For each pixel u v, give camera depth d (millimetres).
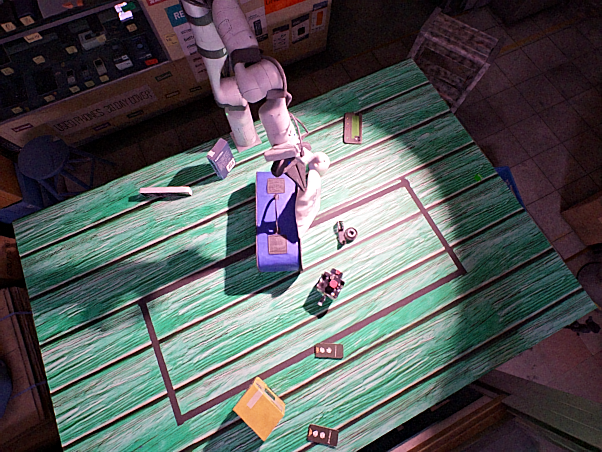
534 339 1053
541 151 2264
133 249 1142
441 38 1615
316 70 2477
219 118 2342
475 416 960
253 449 957
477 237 1158
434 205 1196
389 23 2624
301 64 2494
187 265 1125
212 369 1023
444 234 1162
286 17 2001
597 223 1917
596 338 1883
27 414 1373
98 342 1047
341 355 1030
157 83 2008
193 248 1144
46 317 1071
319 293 1097
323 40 2334
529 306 1085
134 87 1957
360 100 1339
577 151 2264
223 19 602
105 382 1011
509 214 1186
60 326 1062
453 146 1273
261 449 957
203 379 1014
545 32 2598
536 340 1052
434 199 1203
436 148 1270
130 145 2272
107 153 2252
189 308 1081
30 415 1372
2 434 1350
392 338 1053
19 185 1811
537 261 1132
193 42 1861
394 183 1223
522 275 1117
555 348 1866
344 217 1181
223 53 818
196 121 2334
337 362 1030
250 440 964
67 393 1001
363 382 1013
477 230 1166
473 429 947
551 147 2273
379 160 1253
